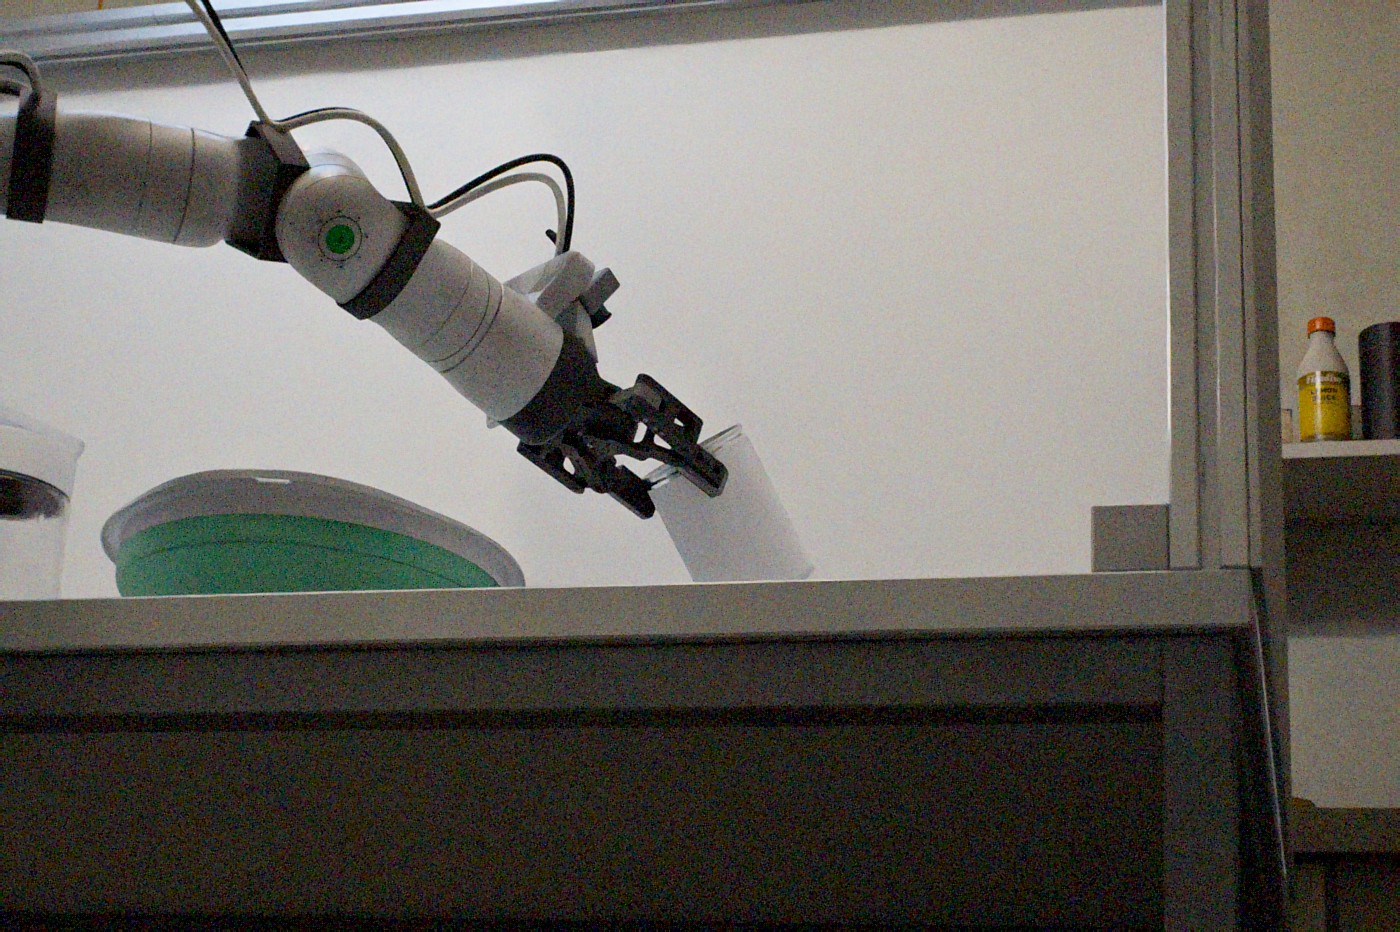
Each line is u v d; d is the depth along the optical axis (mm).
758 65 2284
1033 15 2227
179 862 1868
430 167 2338
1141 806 1519
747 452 1640
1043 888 1758
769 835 1658
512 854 1766
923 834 1626
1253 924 1655
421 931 2014
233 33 2412
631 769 1515
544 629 1274
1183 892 1151
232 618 1325
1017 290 2133
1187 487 1212
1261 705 1309
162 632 1333
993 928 1893
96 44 2449
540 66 2347
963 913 1859
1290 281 3004
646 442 1587
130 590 1504
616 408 1569
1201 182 1279
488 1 2341
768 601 1248
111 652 1347
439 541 1478
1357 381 2936
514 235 2286
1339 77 3086
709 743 1445
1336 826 2146
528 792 1587
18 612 1361
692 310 2209
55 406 2351
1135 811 1532
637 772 1521
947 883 1763
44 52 2469
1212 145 1276
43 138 1413
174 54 2457
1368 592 2841
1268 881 1691
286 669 1316
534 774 1542
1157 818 1545
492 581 1524
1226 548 1196
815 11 2289
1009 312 2127
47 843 1834
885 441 2113
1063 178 2160
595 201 2277
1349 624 2833
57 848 1849
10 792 1683
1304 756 2792
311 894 1953
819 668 1238
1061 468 2063
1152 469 2042
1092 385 2083
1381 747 2774
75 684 1347
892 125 2224
